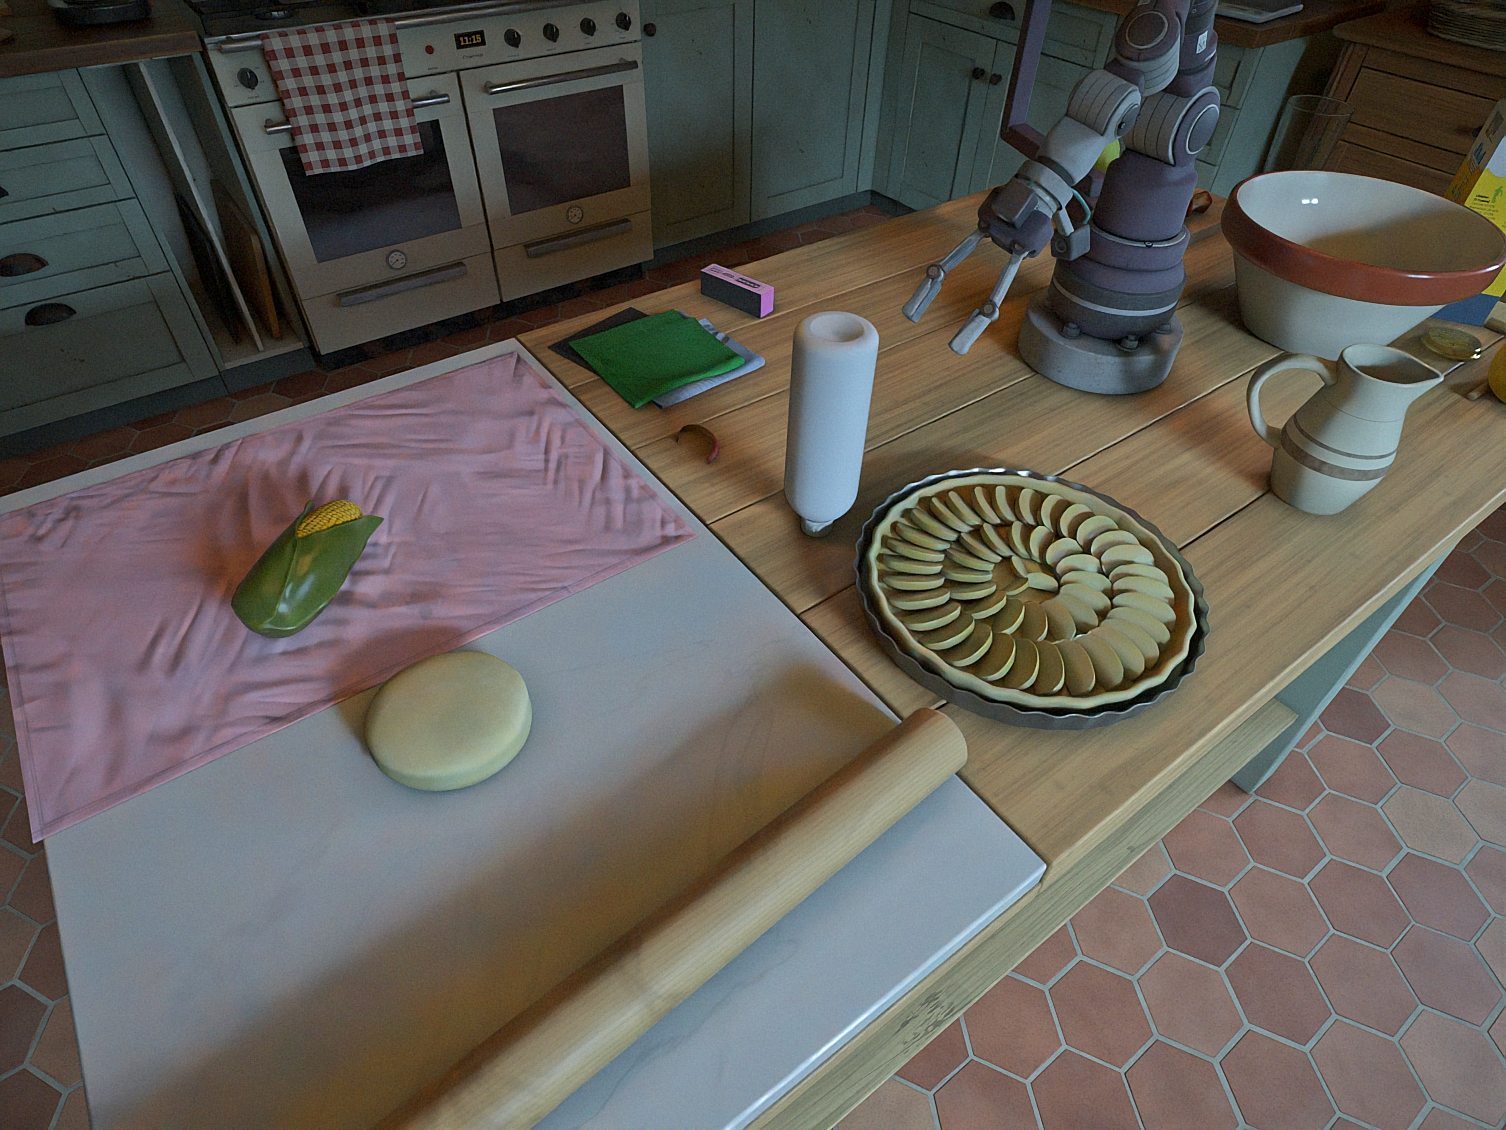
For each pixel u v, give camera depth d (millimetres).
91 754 603
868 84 3095
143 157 2455
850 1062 1078
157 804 578
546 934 522
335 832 566
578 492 814
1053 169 657
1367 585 748
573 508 797
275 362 2512
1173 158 825
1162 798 1350
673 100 2702
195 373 2338
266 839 562
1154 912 1463
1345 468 763
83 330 2138
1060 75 2571
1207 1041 1321
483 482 821
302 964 507
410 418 892
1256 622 714
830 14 2852
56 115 1881
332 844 561
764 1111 480
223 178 2419
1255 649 694
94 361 2190
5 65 1757
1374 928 1450
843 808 534
